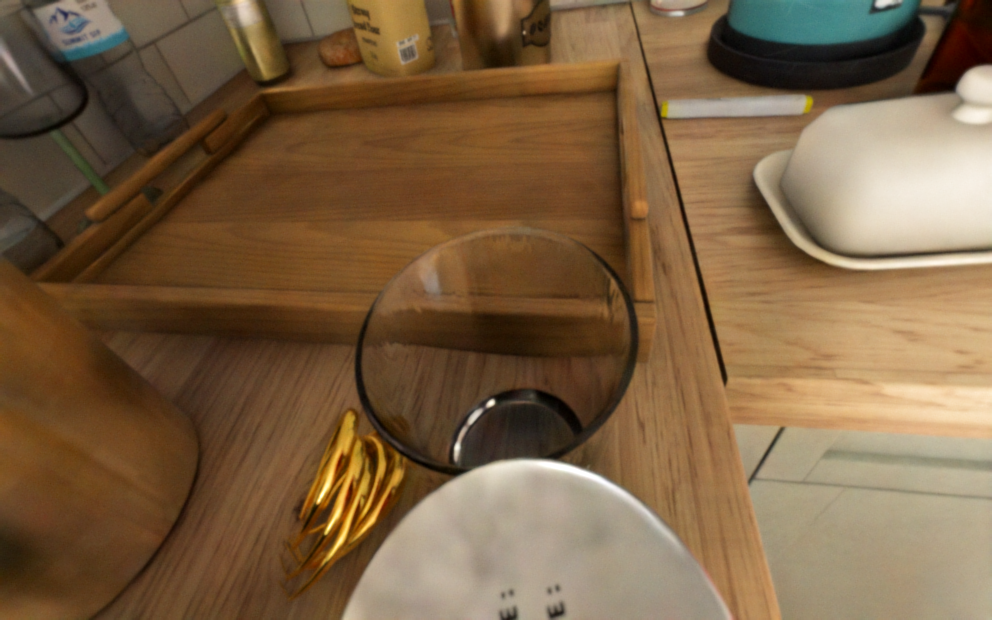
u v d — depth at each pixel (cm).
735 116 37.8
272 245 33.3
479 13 44.7
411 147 40.7
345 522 17.3
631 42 52.8
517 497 7.7
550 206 31.6
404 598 7.0
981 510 34.1
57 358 16.3
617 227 29.0
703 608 6.3
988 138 21.7
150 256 34.7
